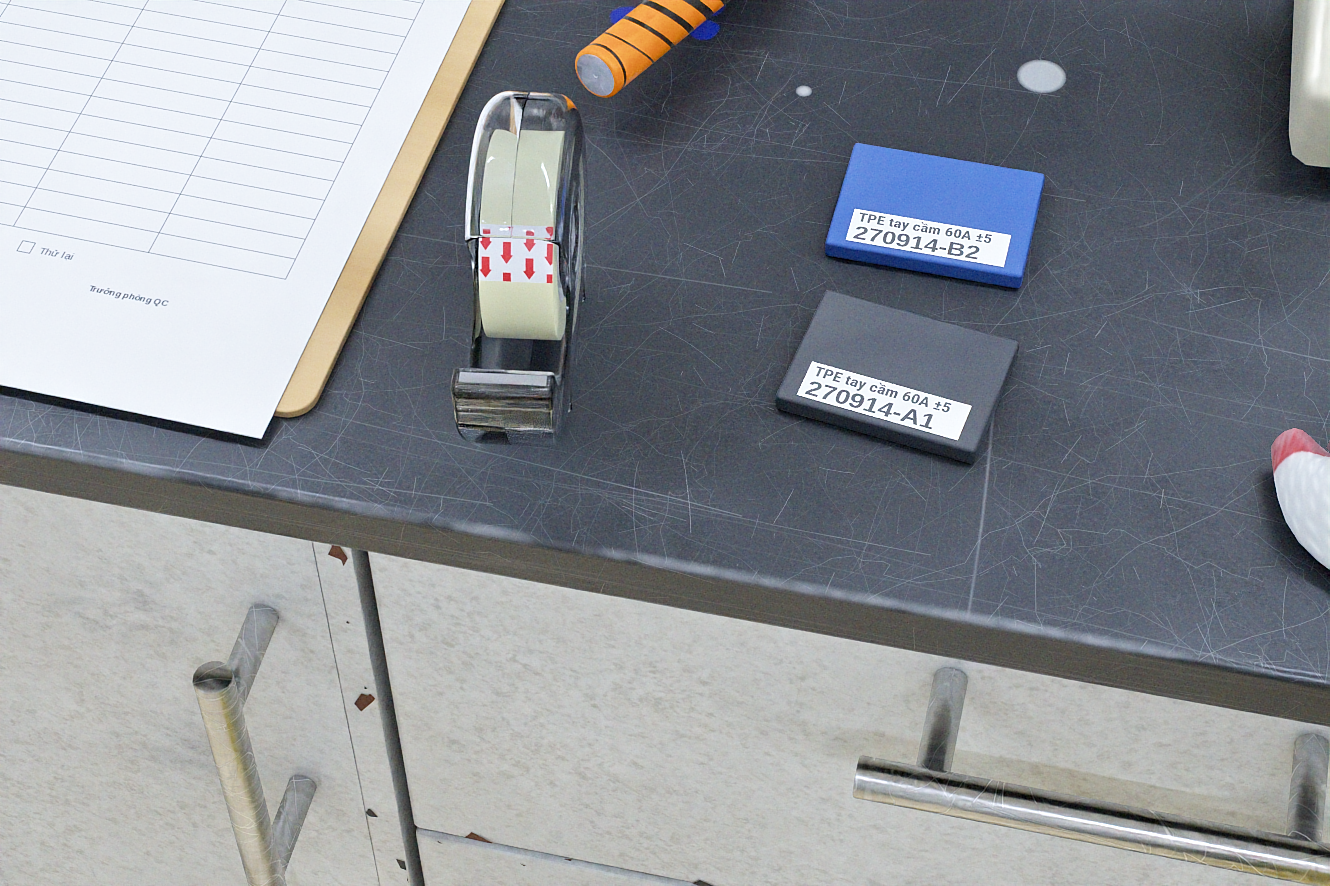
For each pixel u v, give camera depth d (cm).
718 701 76.4
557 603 74.4
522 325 67.5
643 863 84.7
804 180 75.3
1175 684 65.5
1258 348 71.0
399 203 74.6
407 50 78.6
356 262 73.1
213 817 89.2
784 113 77.1
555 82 78.1
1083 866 78.7
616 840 84.0
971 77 78.0
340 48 78.7
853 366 70.0
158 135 76.4
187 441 69.4
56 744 87.9
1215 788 73.9
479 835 85.8
